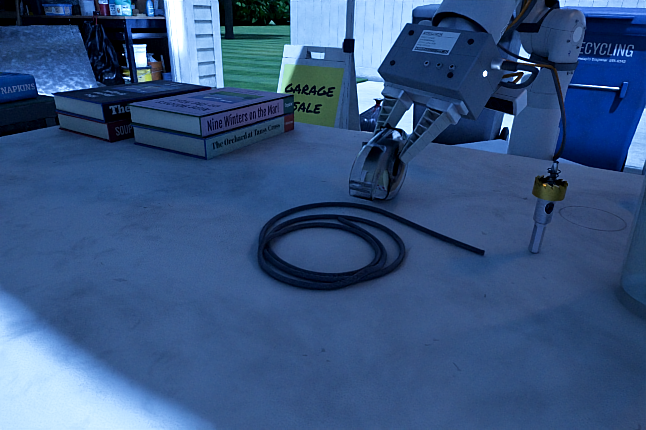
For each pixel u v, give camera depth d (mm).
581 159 2455
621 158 2358
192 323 285
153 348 262
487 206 474
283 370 248
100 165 574
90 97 696
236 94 745
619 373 250
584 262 367
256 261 358
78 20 3746
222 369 248
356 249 380
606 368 254
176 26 3665
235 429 212
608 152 2373
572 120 2396
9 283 321
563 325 290
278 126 734
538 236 373
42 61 1841
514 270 353
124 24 3484
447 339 275
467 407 227
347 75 2214
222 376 243
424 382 242
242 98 710
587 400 232
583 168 606
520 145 944
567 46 842
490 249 385
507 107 536
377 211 451
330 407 225
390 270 345
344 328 283
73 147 648
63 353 256
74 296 308
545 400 232
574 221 443
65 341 266
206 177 540
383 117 496
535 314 300
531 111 909
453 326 287
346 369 250
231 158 613
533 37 872
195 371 246
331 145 685
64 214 433
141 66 3733
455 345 270
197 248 376
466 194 505
